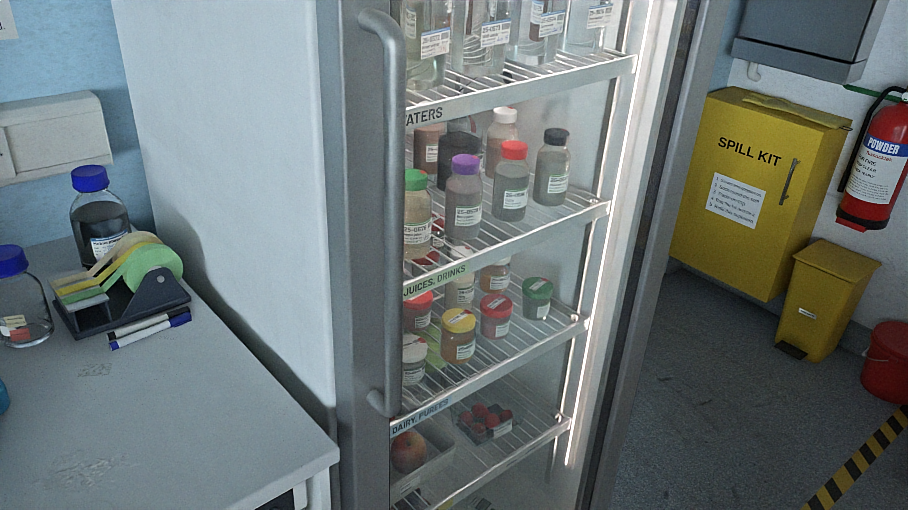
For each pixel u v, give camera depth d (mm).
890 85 2278
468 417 1528
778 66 2403
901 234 2387
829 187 2517
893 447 2215
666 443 2178
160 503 821
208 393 979
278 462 880
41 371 1003
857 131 2393
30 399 955
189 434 913
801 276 2468
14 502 815
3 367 1007
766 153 2440
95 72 1235
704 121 2581
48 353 1036
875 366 2381
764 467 2116
